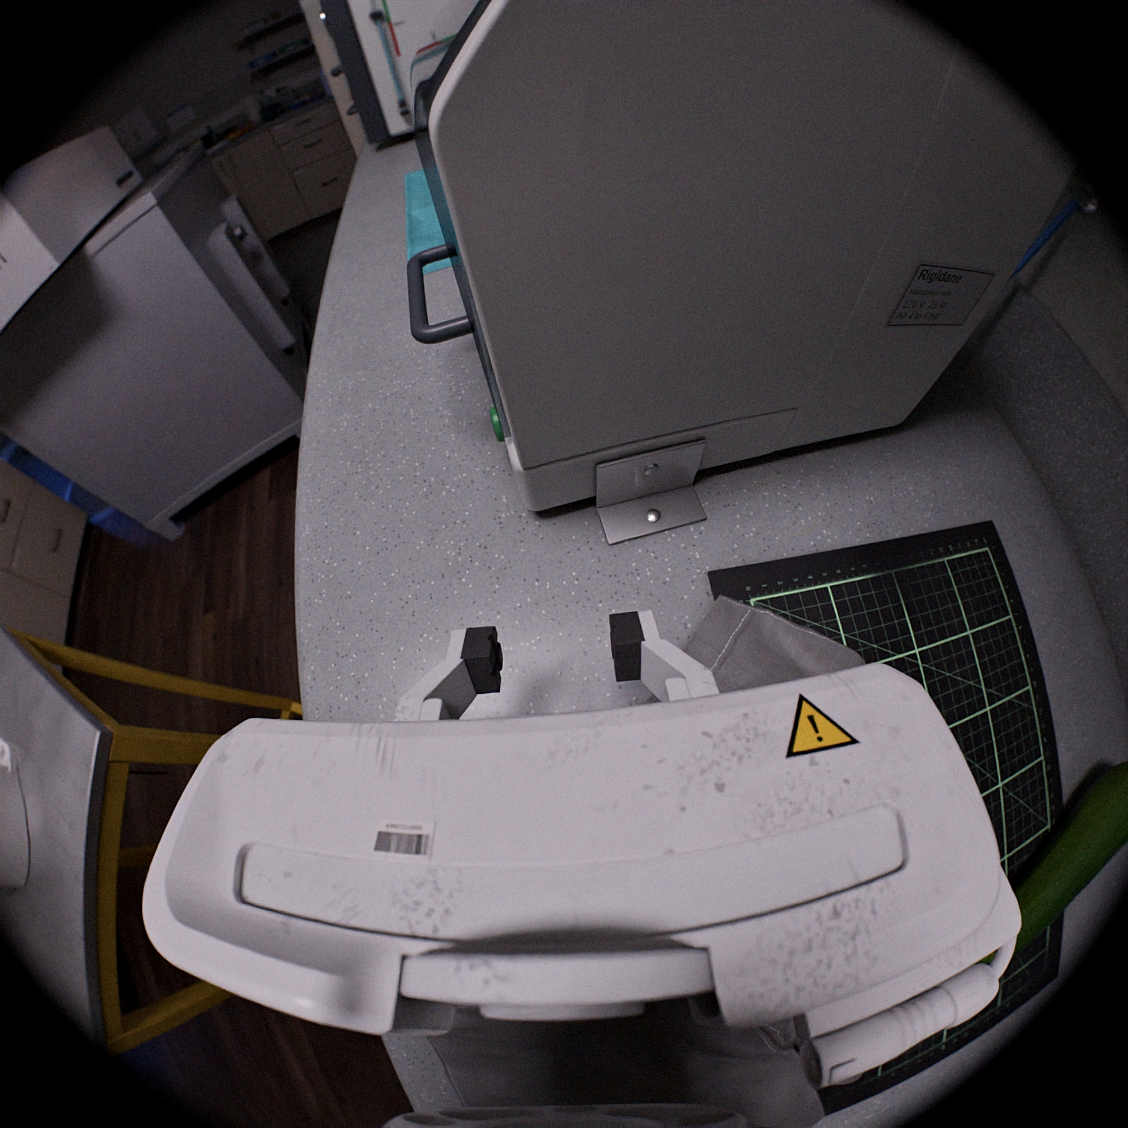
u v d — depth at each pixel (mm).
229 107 1507
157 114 1258
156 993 717
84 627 1316
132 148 1317
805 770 77
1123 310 106
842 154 78
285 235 2296
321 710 222
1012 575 201
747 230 105
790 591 219
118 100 982
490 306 118
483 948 57
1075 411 174
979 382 264
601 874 69
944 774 65
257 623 1232
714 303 132
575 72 59
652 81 62
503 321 124
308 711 222
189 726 1118
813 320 145
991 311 221
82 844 180
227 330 928
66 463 865
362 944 56
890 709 83
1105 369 141
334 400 311
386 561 252
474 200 86
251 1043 681
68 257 498
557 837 74
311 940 54
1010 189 73
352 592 247
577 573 238
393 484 273
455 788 86
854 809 66
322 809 82
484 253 101
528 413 167
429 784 87
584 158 80
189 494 1289
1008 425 246
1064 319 162
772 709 91
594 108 68
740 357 160
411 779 88
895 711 82
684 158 82
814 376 180
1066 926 101
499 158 77
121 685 1194
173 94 1197
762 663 202
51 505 1195
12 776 193
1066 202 108
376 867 73
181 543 1397
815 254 114
